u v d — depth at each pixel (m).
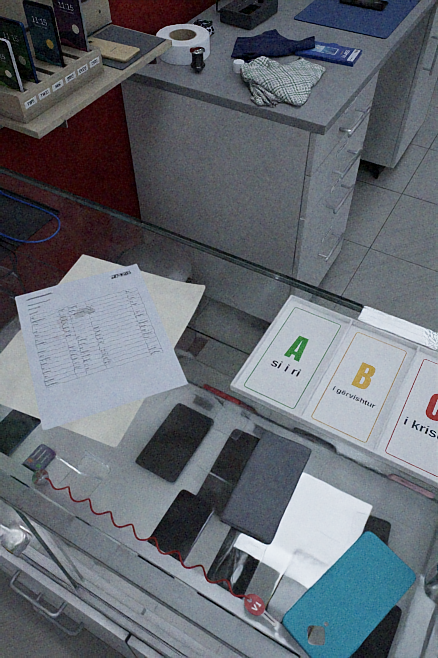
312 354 0.847
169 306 0.918
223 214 1.775
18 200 1.099
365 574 0.634
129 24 1.558
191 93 1.515
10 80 1.106
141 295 0.933
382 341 0.863
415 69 2.304
